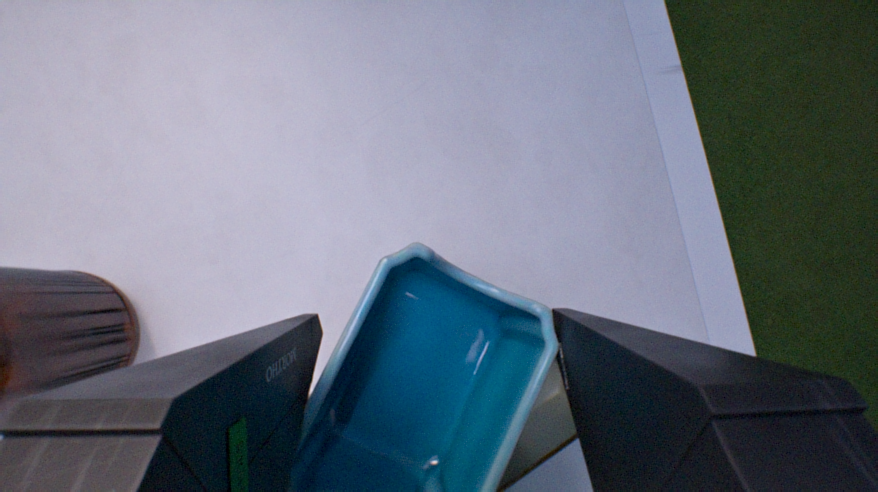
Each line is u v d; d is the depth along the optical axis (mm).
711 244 285
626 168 281
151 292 242
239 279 248
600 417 114
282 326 133
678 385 77
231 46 261
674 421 78
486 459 151
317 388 140
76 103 248
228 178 253
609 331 116
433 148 268
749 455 64
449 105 272
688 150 291
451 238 264
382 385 195
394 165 265
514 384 160
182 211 248
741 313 283
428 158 267
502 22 282
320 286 252
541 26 285
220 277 247
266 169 256
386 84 269
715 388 71
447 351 200
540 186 273
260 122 259
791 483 61
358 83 268
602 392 113
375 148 264
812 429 67
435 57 275
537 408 252
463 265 263
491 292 166
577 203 275
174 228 247
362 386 194
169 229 246
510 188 271
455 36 278
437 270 166
